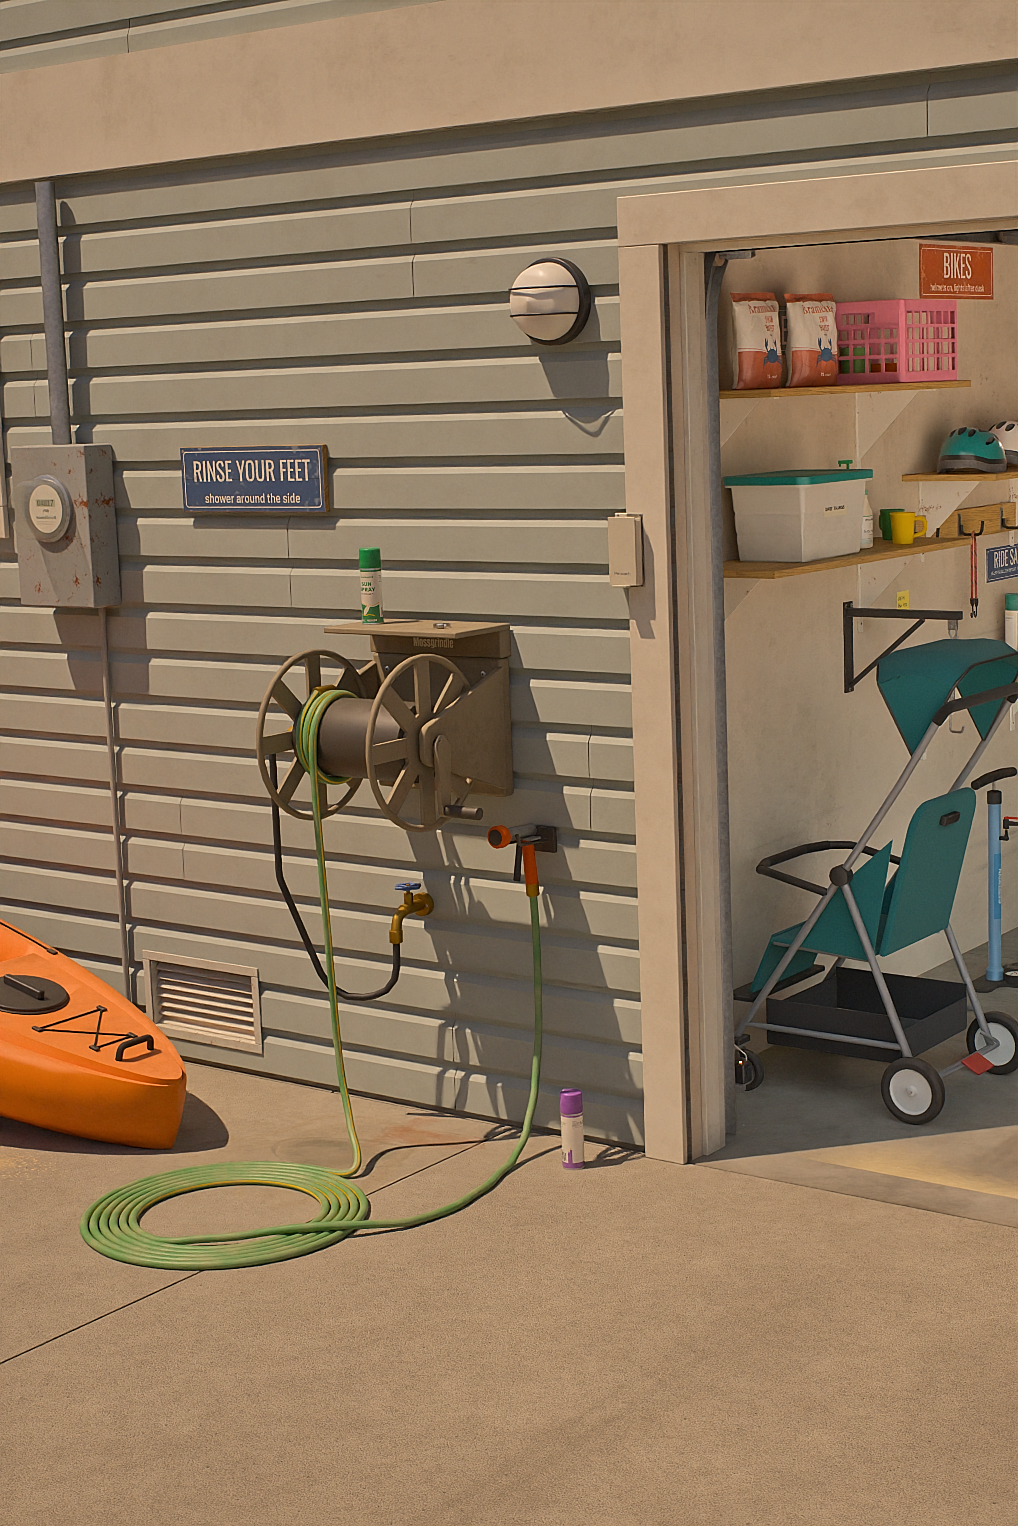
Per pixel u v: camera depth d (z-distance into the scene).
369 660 5.887
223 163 5.924
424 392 5.629
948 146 4.742
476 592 5.628
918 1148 5.548
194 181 5.971
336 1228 5.096
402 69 5.489
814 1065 6.246
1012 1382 4.247
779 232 4.965
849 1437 4.054
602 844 5.528
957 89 4.699
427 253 5.575
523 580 5.539
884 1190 5.272
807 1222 5.092
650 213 5.149
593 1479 3.936
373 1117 5.946
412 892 5.898
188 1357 4.500
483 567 5.625
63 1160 5.698
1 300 6.470
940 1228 5.025
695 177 5.095
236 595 6.105
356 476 5.799
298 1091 6.191
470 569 5.648
